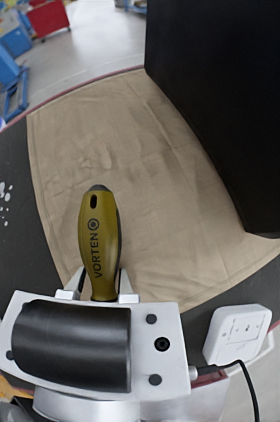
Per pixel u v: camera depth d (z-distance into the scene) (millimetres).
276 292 137
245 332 111
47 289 149
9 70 1001
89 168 162
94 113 172
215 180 155
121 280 123
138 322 73
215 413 207
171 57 102
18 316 52
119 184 158
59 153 166
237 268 143
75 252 152
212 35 52
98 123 169
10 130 180
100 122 170
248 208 116
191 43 71
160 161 160
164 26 76
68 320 56
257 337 110
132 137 165
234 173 116
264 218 100
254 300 138
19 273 152
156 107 170
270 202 89
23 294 80
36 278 150
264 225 102
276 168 73
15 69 1103
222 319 118
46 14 924
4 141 177
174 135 163
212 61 70
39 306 61
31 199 162
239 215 134
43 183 163
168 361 55
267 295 137
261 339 108
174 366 53
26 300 77
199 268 145
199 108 116
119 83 179
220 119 101
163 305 82
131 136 165
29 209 161
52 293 148
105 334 52
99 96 176
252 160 91
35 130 174
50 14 963
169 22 68
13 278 151
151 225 152
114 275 126
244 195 115
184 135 163
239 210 130
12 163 170
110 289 121
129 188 157
